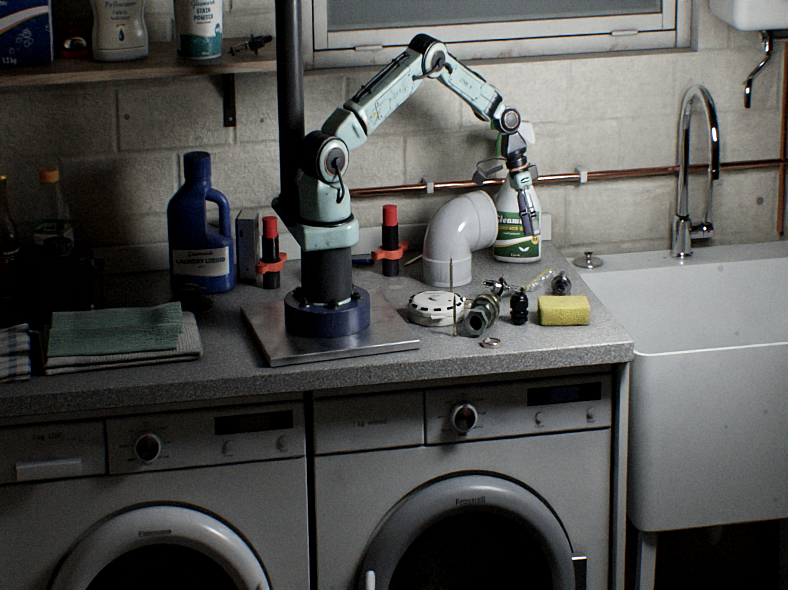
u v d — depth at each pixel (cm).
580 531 362.1
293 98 348.9
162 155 386.4
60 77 354.3
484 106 369.6
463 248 376.8
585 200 406.2
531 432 354.1
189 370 337.5
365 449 348.9
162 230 390.7
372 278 383.6
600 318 358.8
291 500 349.2
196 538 342.5
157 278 386.2
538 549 357.6
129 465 341.0
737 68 404.6
